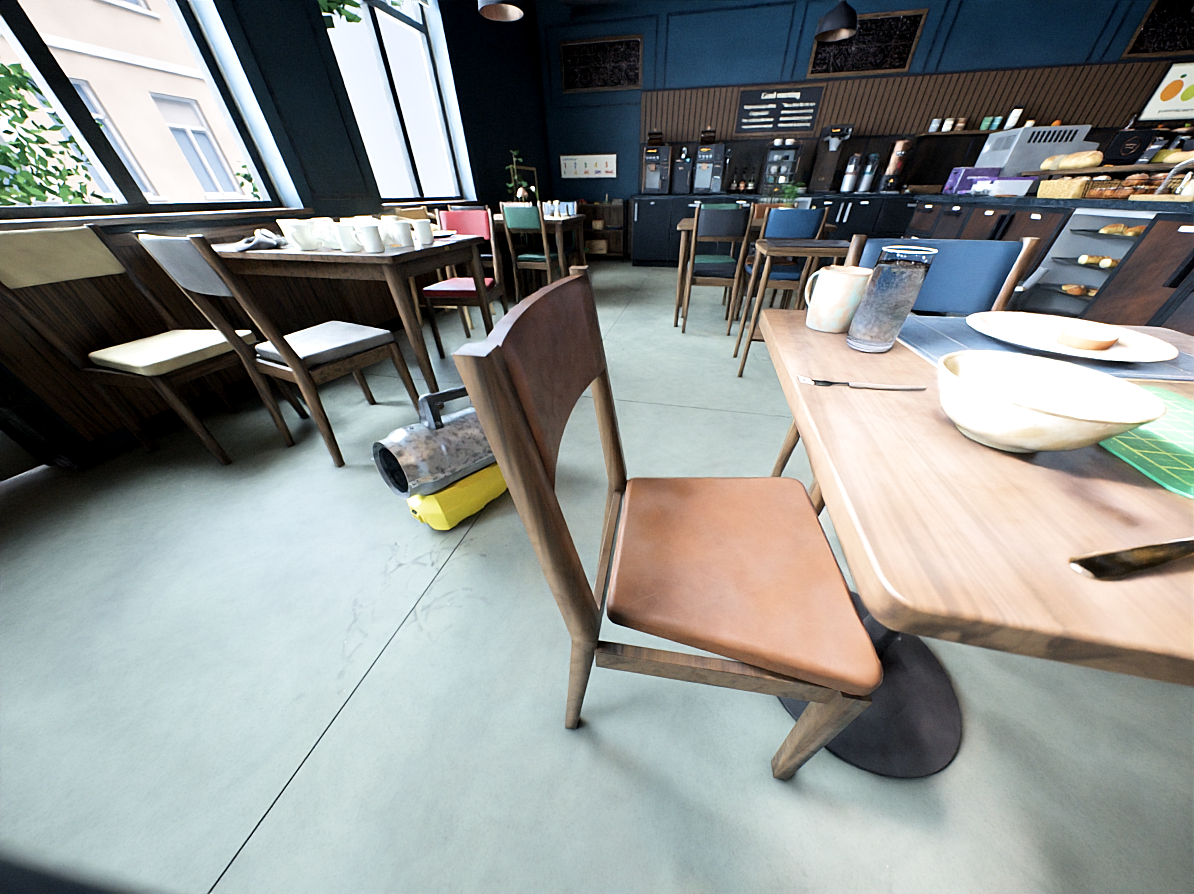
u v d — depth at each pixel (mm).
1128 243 1949
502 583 1064
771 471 1474
